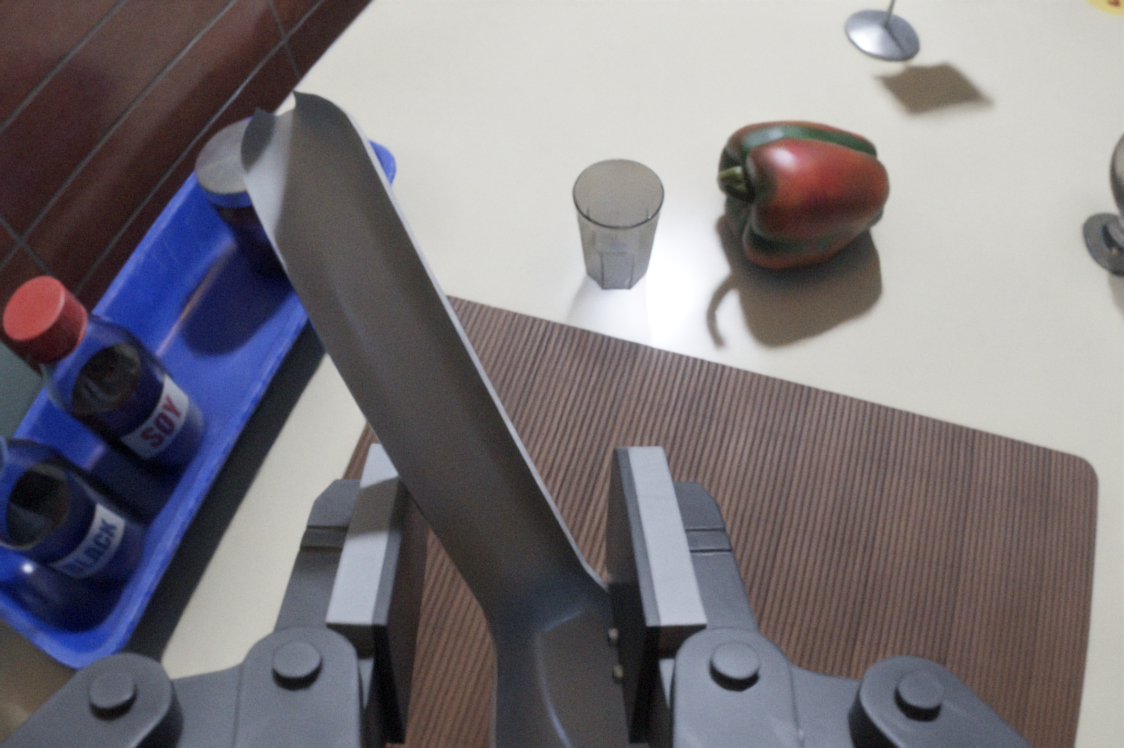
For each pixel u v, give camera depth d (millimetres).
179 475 387
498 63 524
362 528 96
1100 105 503
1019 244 444
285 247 90
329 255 95
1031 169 473
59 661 304
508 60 525
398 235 93
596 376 407
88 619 346
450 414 105
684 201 463
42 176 393
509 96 508
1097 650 330
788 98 502
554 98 506
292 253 91
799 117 494
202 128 507
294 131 92
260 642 77
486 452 108
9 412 422
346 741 68
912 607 345
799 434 388
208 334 427
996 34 538
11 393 420
